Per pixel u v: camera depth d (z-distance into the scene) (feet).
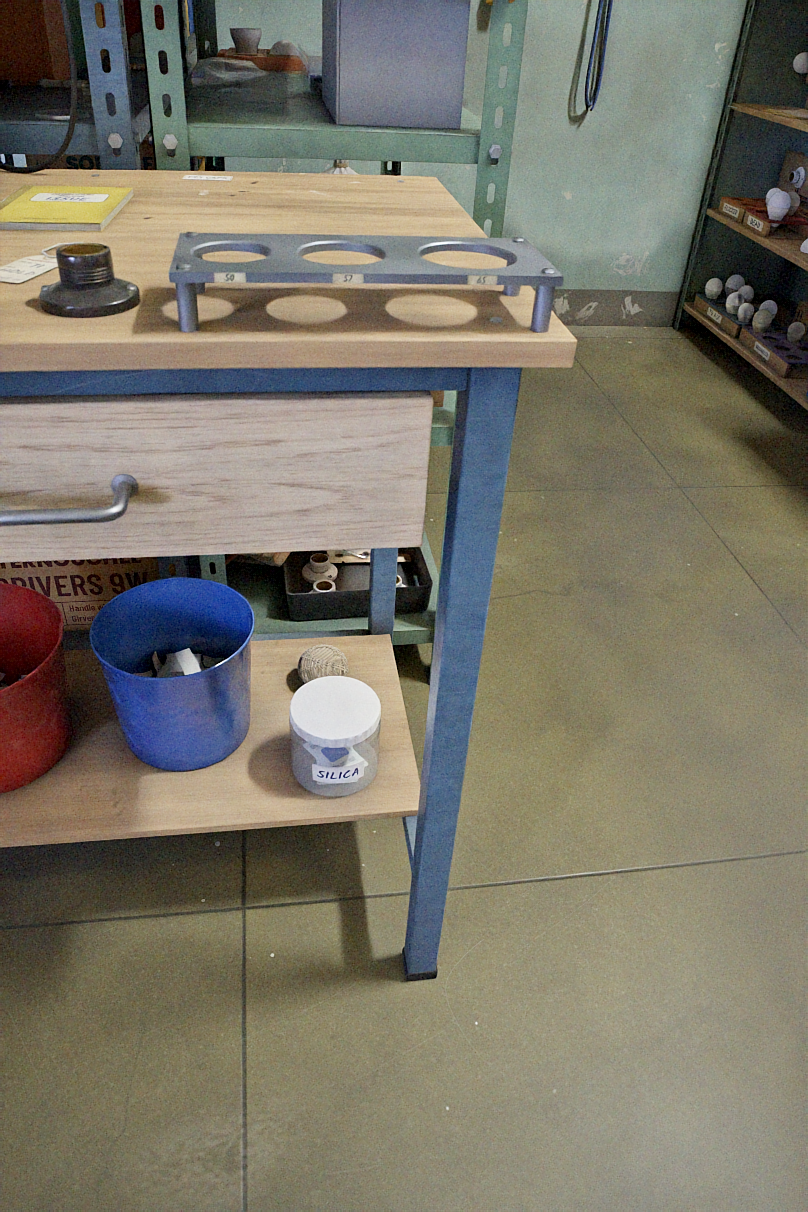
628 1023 3.225
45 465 1.765
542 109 8.312
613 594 5.506
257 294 1.835
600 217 9.053
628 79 8.246
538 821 3.994
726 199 8.719
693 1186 2.774
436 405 3.924
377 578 3.913
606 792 4.159
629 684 4.810
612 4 7.693
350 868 3.729
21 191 2.444
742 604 5.498
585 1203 2.721
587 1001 3.290
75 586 4.150
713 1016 3.262
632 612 5.362
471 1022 3.200
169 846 3.765
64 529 1.865
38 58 3.624
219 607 3.496
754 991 3.353
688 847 3.915
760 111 7.888
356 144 3.012
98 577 4.138
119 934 3.408
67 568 4.080
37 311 1.684
